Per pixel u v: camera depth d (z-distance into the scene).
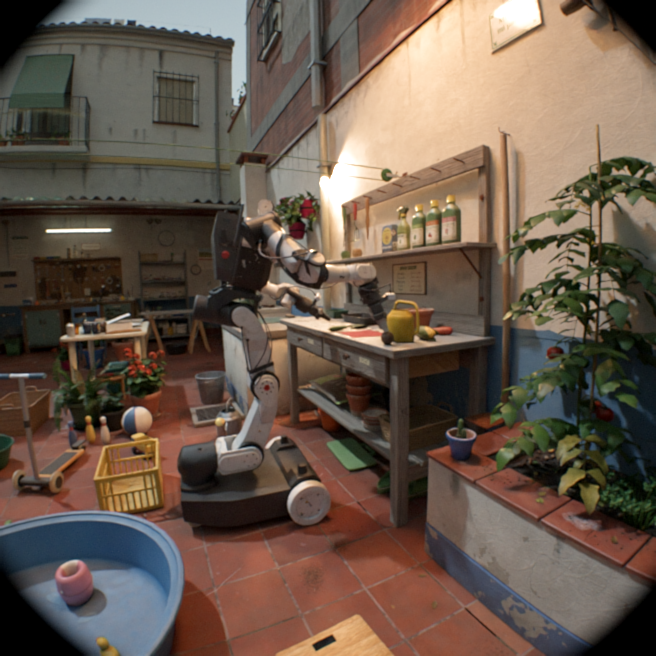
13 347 5.763
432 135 1.978
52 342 6.041
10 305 6.148
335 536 1.528
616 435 0.974
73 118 6.315
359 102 2.632
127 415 2.529
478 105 1.667
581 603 0.802
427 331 1.627
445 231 1.733
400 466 1.544
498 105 1.565
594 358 1.088
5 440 2.135
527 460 1.355
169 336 7.141
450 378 1.999
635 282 1.100
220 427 2.463
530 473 1.248
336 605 1.160
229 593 1.210
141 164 6.973
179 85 7.019
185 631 1.034
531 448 1.041
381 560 1.373
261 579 1.282
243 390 3.007
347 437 2.544
